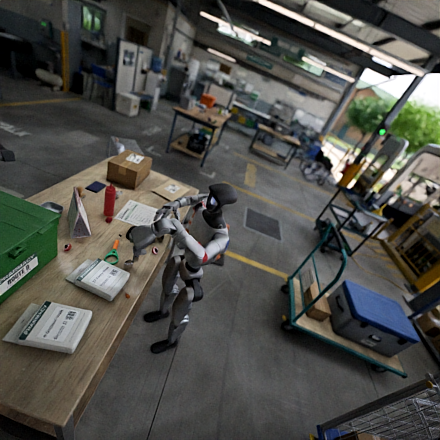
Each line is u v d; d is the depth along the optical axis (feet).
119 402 4.206
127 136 14.574
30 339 2.096
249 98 32.999
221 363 5.417
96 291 2.741
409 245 13.195
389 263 13.135
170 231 2.787
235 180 14.950
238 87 32.506
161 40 22.307
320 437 4.377
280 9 13.952
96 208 4.038
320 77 30.363
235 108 34.039
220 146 20.050
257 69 30.782
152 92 21.029
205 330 5.954
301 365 6.090
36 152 9.670
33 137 10.544
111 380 4.425
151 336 5.356
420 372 7.336
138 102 18.208
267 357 5.942
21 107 12.608
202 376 5.048
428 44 16.516
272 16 27.503
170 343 5.206
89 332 2.439
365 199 11.428
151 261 3.526
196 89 31.912
